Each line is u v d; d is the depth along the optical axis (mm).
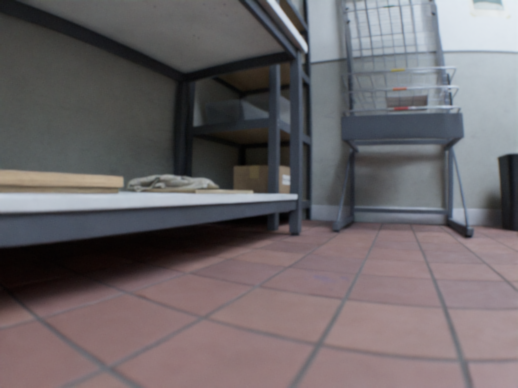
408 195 1527
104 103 1049
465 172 1380
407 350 266
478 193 1344
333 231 1224
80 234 353
